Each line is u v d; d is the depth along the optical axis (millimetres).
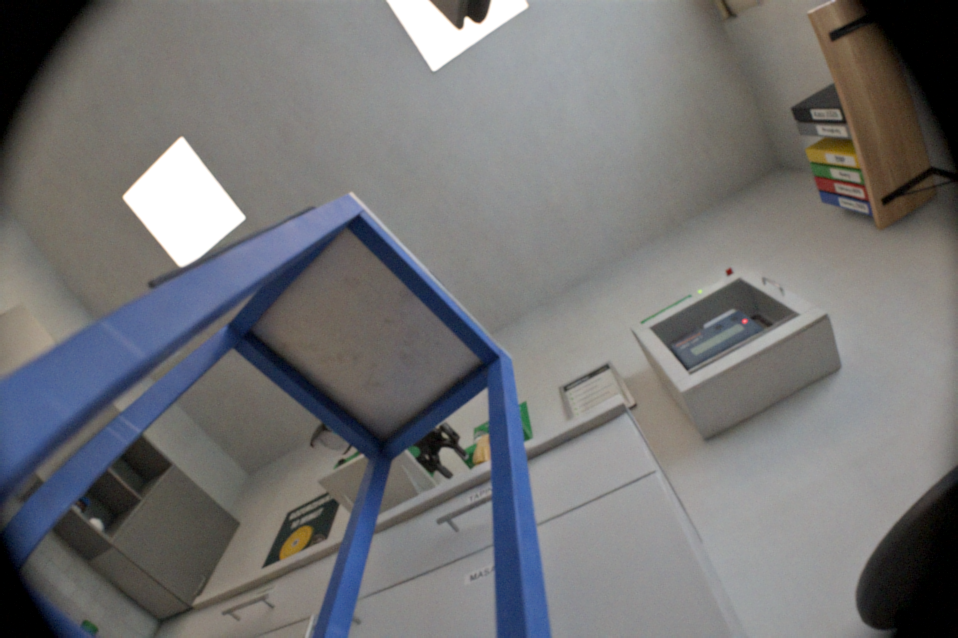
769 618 795
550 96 2241
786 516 939
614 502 696
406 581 821
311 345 811
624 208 2477
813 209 1834
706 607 488
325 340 807
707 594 500
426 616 720
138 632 2052
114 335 223
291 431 3155
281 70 2188
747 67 2098
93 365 203
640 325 1561
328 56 2163
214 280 318
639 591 554
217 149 2353
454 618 685
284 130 2316
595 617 559
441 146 2352
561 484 794
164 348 247
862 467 908
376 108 2273
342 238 728
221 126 2301
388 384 845
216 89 2219
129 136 2309
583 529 688
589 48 2138
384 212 2502
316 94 2241
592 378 1811
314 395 828
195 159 2370
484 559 754
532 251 2588
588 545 659
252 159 2379
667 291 2025
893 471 852
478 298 2714
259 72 2189
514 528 441
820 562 816
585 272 2638
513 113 2279
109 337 219
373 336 802
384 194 2460
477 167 2396
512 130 2314
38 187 2410
